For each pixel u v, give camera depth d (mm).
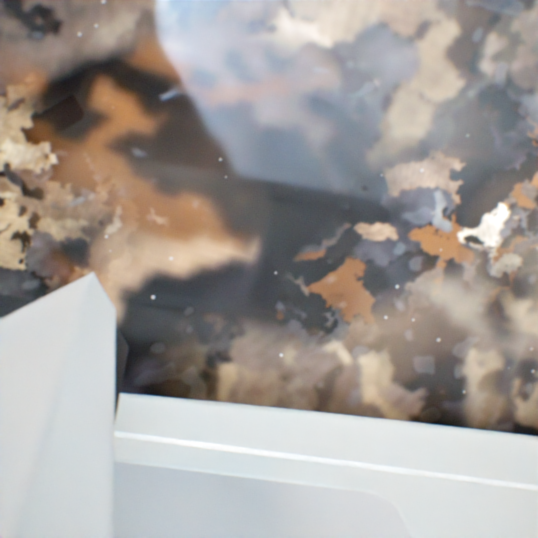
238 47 81
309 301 87
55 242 83
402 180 85
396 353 89
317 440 81
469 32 83
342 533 71
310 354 88
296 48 81
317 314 87
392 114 84
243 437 79
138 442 76
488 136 85
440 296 88
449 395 90
